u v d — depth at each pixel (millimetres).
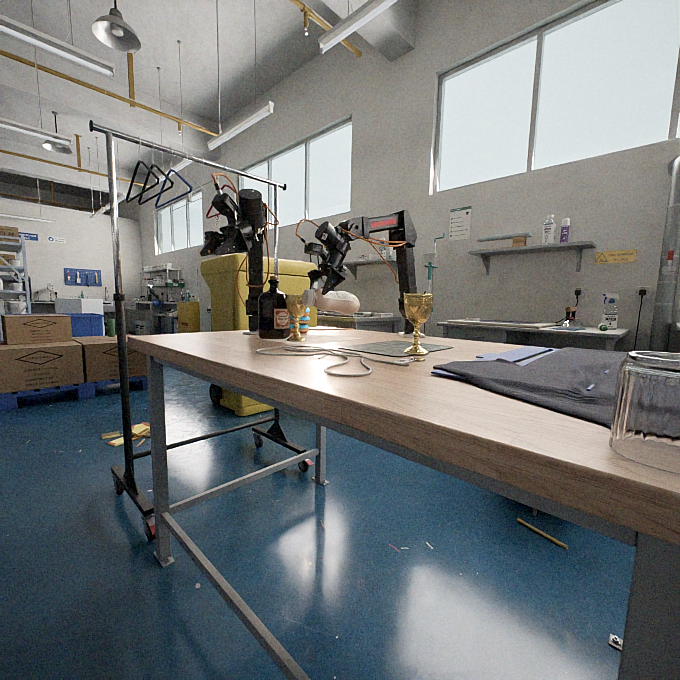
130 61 4384
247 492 1699
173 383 3838
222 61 4561
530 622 1034
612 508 271
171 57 4506
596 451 314
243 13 3789
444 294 3457
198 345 967
